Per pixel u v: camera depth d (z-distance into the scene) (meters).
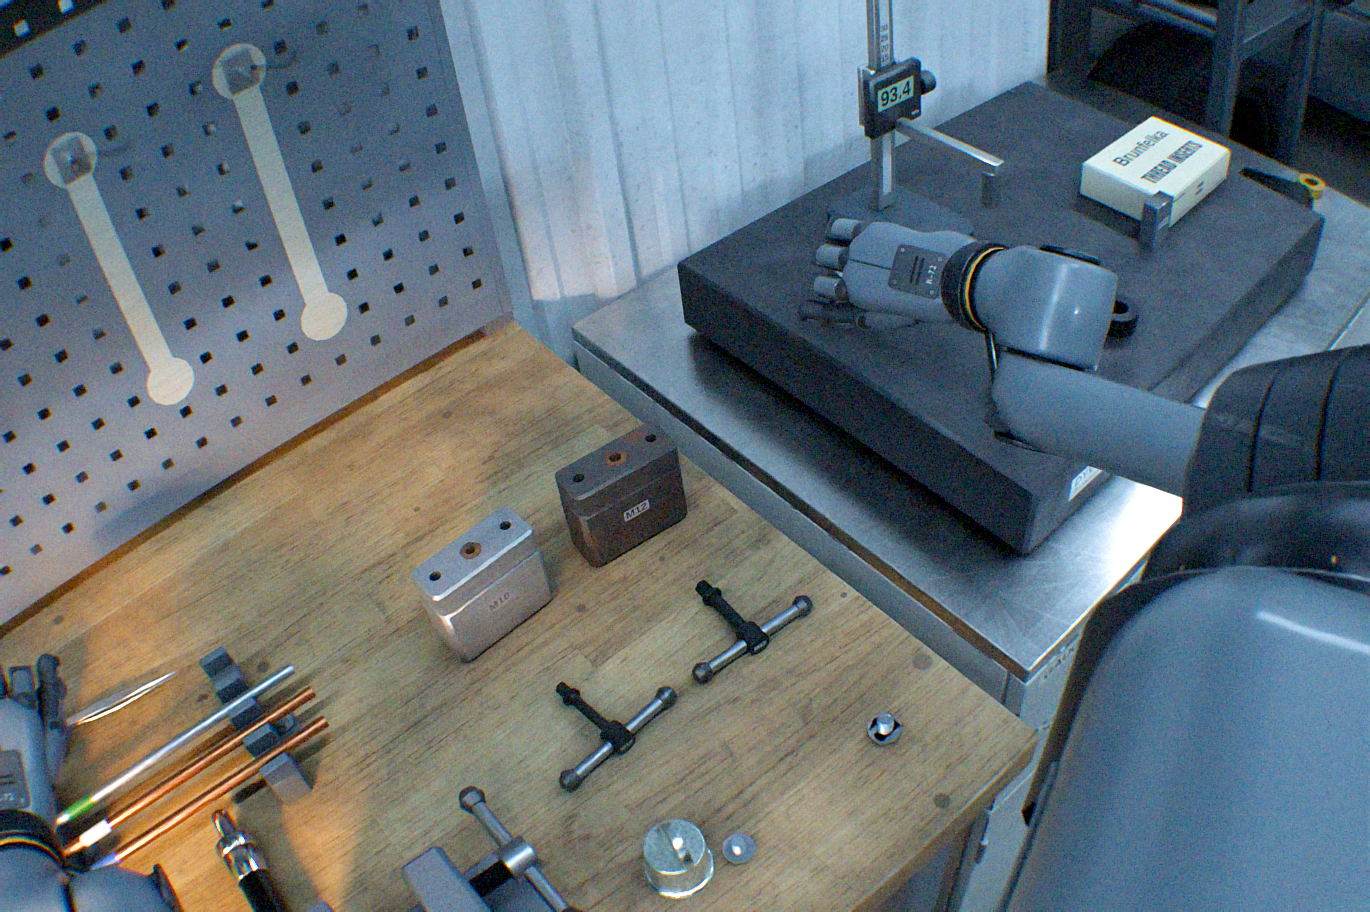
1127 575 0.858
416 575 0.745
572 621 0.807
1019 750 0.686
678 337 1.133
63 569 0.849
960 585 0.866
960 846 1.066
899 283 0.771
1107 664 0.167
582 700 0.740
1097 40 3.526
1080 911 0.127
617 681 0.764
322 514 0.914
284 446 0.985
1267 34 1.541
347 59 0.807
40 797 0.549
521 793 0.703
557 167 1.086
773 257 1.068
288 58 0.771
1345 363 0.232
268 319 0.883
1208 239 1.033
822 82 1.268
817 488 0.960
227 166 0.840
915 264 0.762
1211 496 0.244
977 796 0.667
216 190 0.789
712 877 0.645
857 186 1.152
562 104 1.046
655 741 0.725
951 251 0.751
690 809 0.684
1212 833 0.125
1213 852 0.123
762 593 0.808
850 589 0.802
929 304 0.762
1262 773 0.129
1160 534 0.877
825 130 1.316
